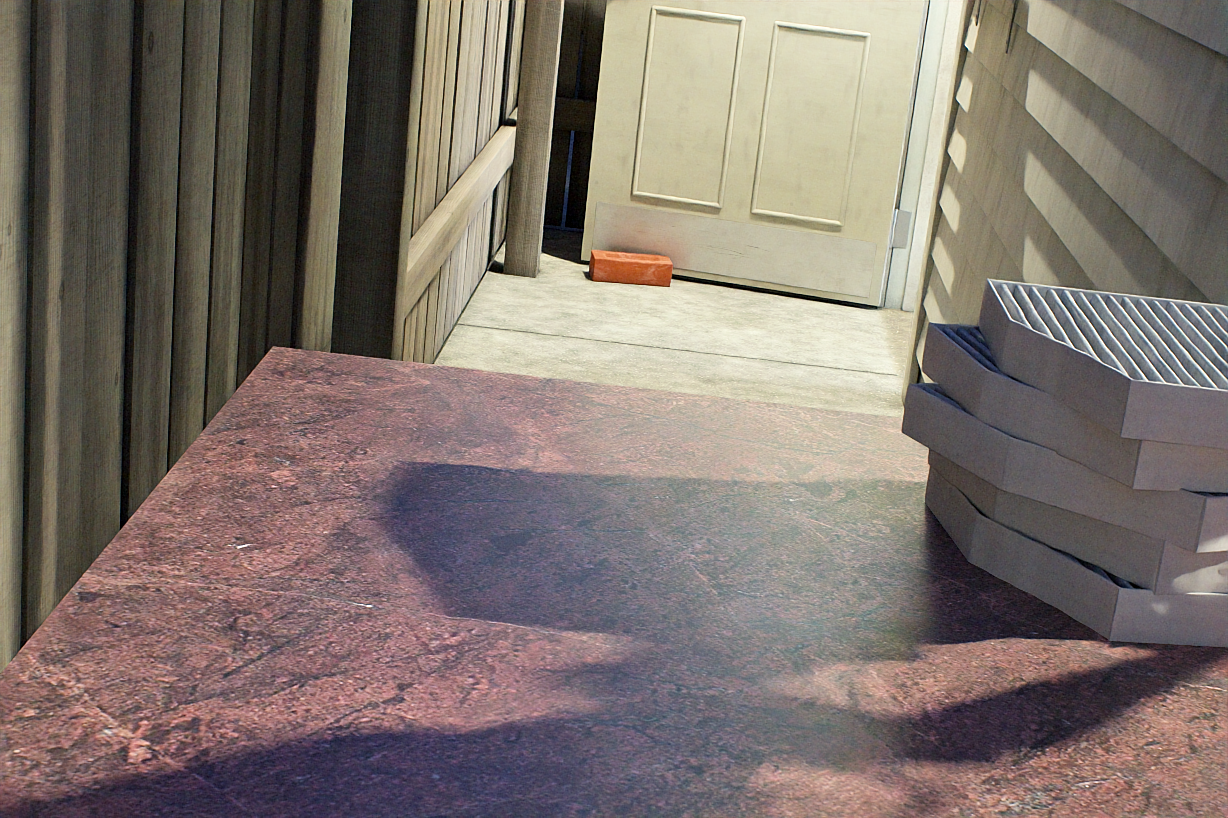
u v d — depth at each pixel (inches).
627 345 183.62
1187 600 39.55
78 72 66.60
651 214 210.11
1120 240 95.63
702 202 208.34
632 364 177.55
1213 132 79.91
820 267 207.25
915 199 205.39
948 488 44.86
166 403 83.46
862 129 202.43
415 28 104.80
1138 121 95.37
